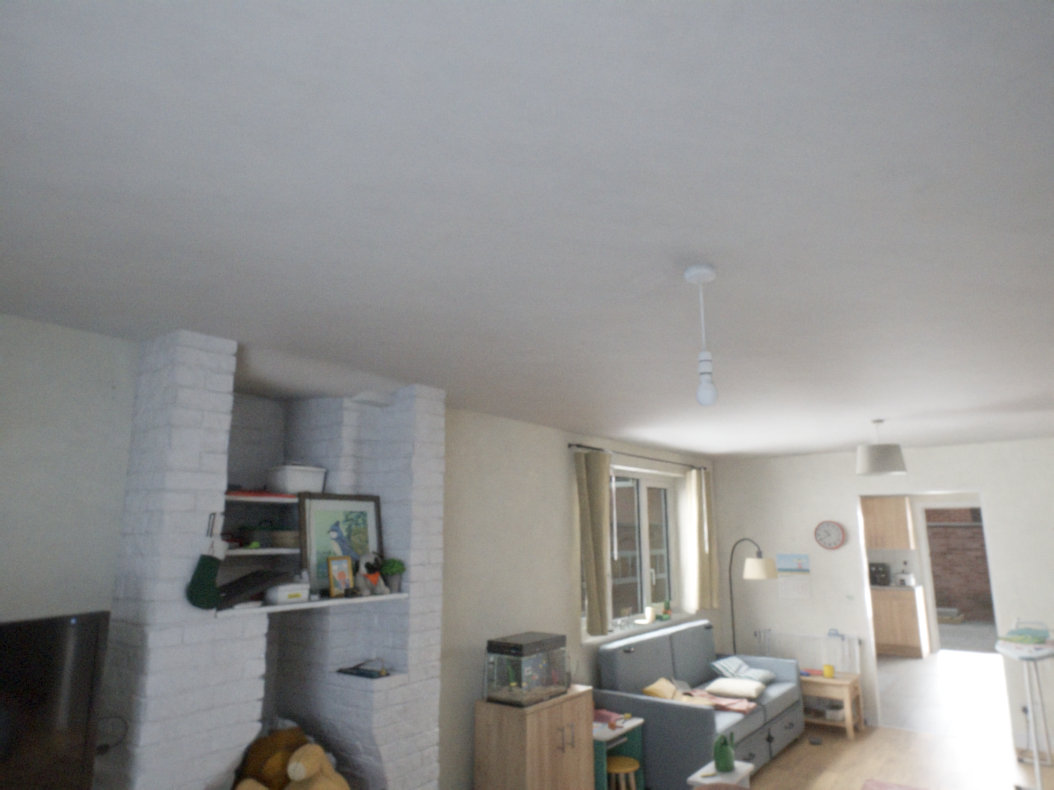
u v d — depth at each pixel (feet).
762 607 21.885
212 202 5.007
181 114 3.956
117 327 8.017
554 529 15.485
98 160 4.437
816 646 20.772
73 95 3.780
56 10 3.166
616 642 16.420
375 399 10.948
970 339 8.709
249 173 4.607
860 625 20.153
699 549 20.696
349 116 3.983
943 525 43.919
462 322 7.895
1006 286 6.820
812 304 7.332
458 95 3.797
